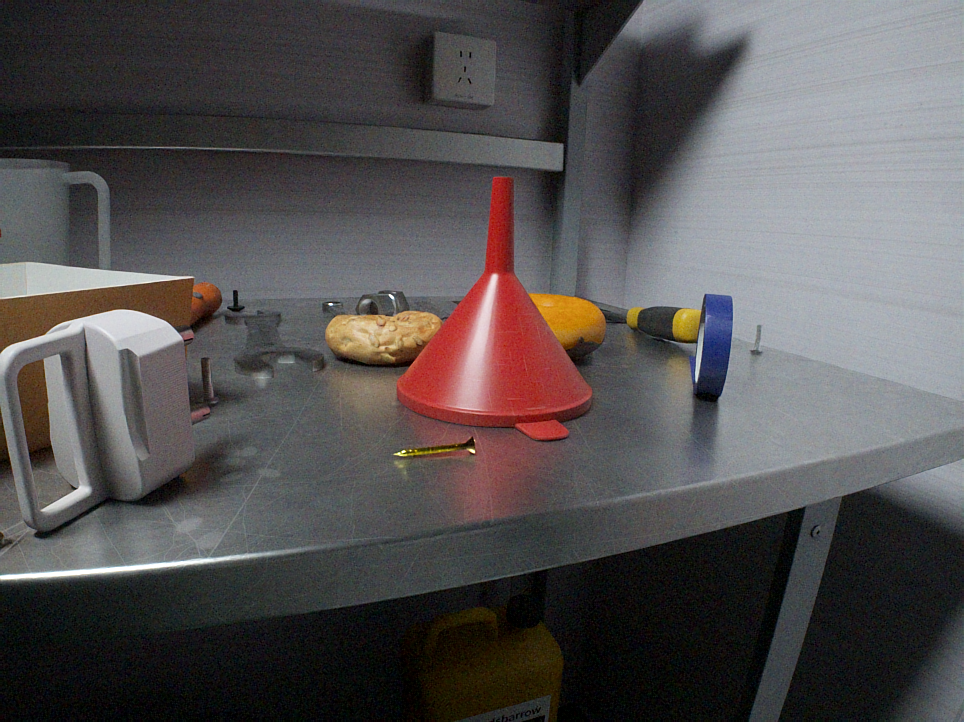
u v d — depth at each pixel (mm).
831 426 299
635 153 864
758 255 653
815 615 584
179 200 653
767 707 417
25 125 540
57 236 608
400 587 183
